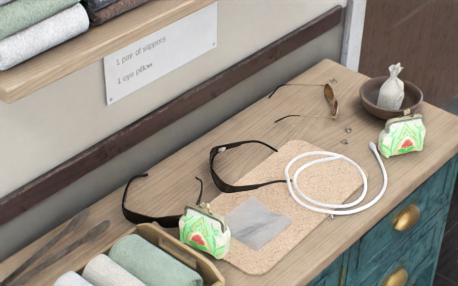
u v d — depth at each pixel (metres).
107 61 1.545
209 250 1.535
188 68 1.744
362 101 1.890
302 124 1.887
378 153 1.807
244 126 1.878
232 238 1.583
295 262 1.542
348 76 2.051
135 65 1.607
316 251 1.566
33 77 1.090
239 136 1.847
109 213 1.640
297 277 1.512
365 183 1.711
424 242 2.007
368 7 2.378
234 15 1.789
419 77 2.844
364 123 1.894
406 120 1.771
